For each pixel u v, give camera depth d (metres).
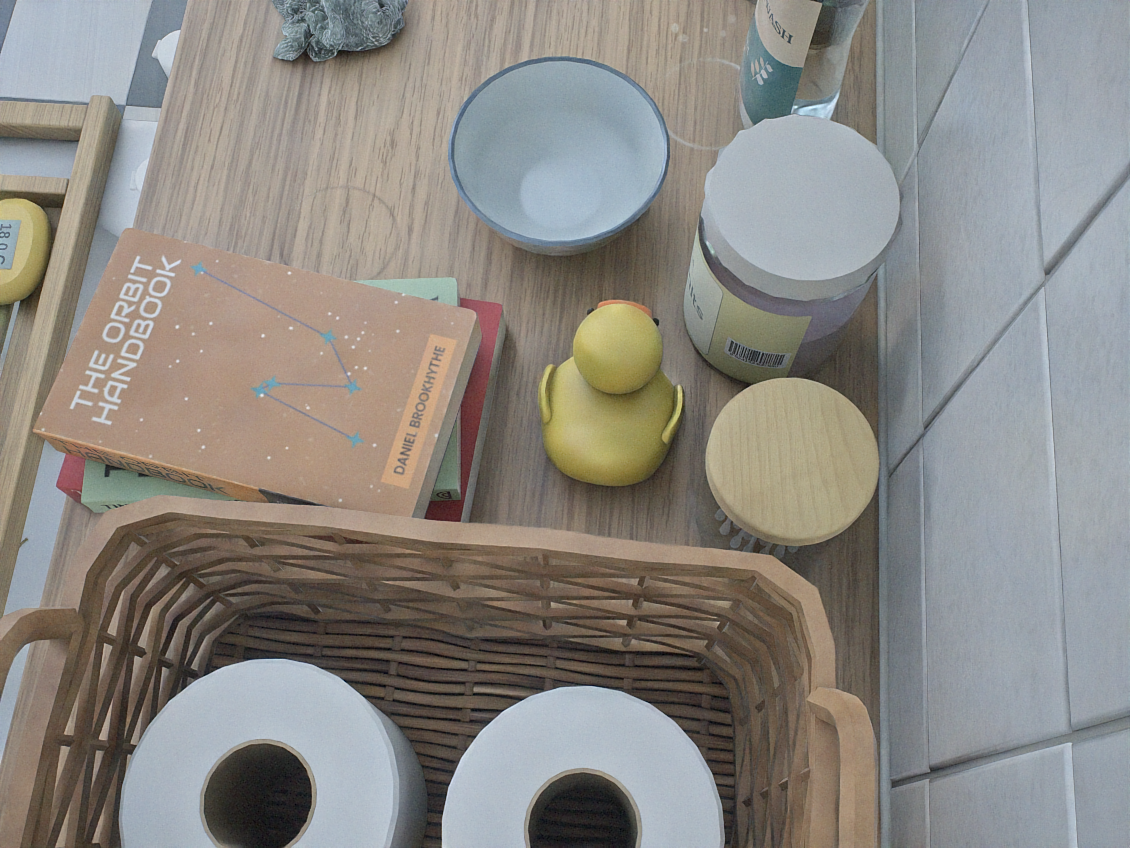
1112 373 0.341
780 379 0.527
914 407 0.563
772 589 0.471
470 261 0.655
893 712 0.556
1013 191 0.442
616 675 0.570
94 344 0.555
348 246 0.659
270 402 0.544
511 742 0.464
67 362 0.552
